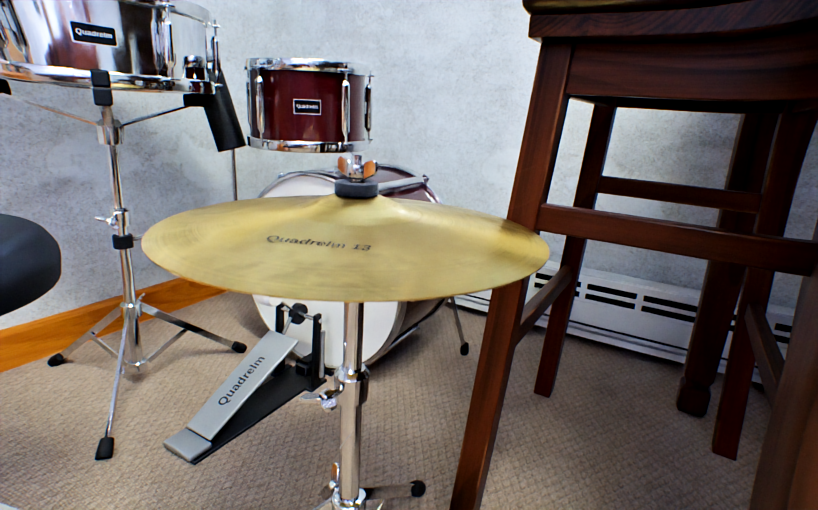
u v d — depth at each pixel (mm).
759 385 1077
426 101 1362
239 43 1329
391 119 1432
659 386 1050
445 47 1299
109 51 651
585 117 1161
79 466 735
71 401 886
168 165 1213
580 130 1173
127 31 658
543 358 965
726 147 1029
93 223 1077
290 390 952
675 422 924
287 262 295
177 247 323
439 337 1223
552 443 848
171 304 1280
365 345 964
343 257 304
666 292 1095
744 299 751
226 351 1099
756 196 714
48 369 985
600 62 465
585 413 940
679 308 1131
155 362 1035
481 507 700
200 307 1324
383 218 373
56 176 994
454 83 1309
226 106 998
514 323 551
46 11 617
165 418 854
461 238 362
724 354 1061
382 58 1403
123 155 1107
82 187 1042
